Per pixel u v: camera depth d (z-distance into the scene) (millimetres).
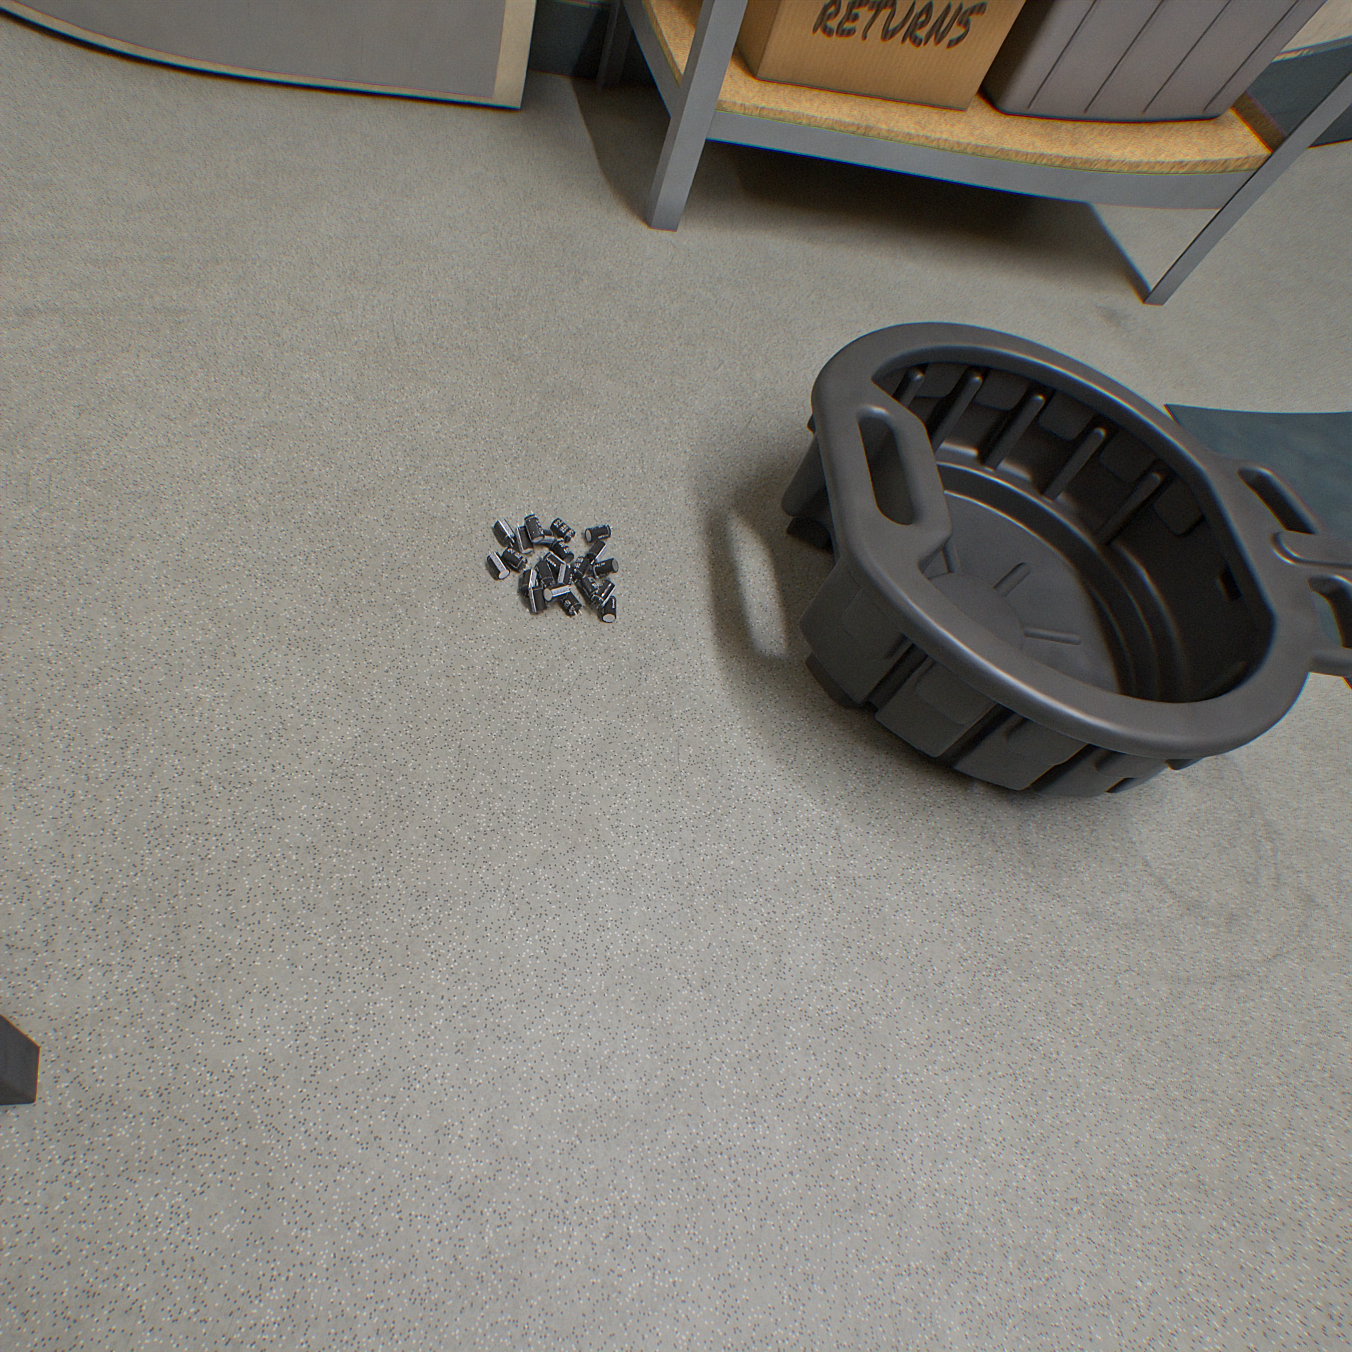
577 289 1002
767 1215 568
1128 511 868
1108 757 655
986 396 868
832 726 769
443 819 659
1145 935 726
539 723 715
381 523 784
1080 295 1242
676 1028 616
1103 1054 666
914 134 1025
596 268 1029
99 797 619
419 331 917
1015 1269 578
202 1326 483
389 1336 499
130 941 577
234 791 639
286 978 584
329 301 915
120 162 977
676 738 733
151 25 1046
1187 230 1408
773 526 875
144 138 1007
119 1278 486
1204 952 729
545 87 1241
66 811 609
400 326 916
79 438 769
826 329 1057
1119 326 1220
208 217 953
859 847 715
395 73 1115
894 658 680
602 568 788
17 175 931
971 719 659
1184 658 839
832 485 686
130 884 594
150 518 741
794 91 1017
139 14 1038
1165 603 871
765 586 834
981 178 1080
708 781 719
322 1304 501
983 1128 622
